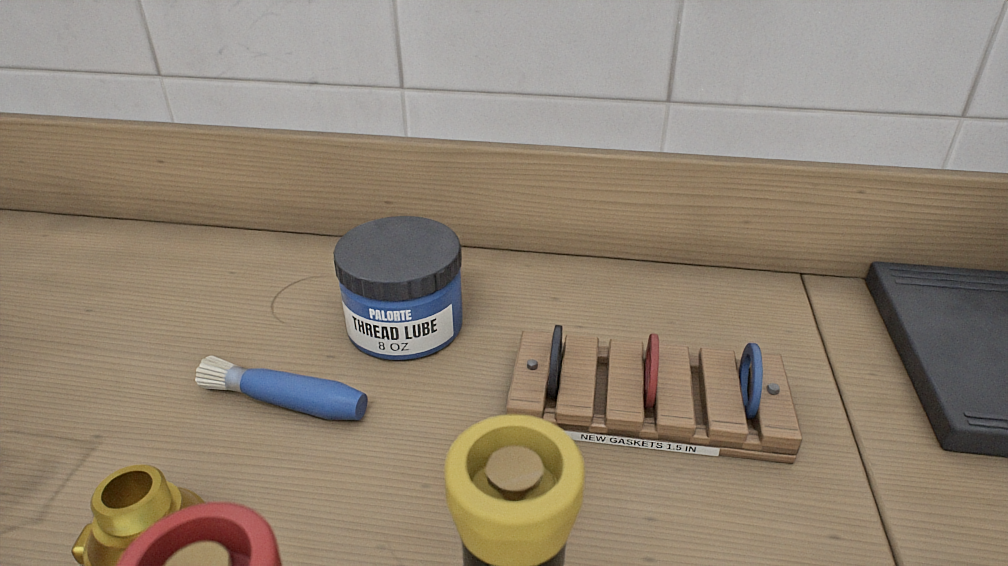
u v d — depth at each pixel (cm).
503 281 61.1
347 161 62.4
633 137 59.3
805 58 53.6
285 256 64.5
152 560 24.7
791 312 57.3
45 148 66.7
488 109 59.9
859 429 46.9
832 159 57.7
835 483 43.3
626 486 43.1
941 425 45.5
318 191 64.6
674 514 41.5
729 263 62.2
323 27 58.1
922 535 40.2
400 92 60.4
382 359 52.8
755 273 62.0
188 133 63.4
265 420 47.8
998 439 43.9
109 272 62.5
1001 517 41.2
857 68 53.5
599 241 63.0
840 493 42.6
